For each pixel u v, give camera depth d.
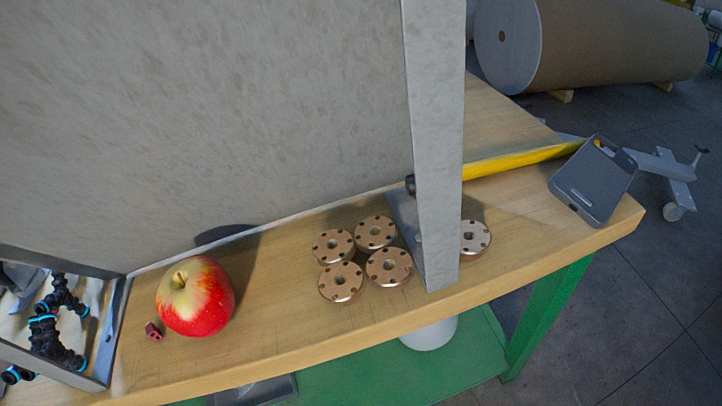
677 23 2.213
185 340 0.216
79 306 0.205
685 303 1.067
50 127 0.080
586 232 0.310
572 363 0.944
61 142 0.090
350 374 0.768
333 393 0.726
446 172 0.176
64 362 0.152
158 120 0.123
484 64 2.547
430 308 0.257
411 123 0.145
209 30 0.098
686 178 1.396
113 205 0.154
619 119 2.231
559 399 0.860
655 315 1.044
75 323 0.205
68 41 0.060
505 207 0.338
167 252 0.260
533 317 0.566
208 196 0.213
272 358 0.216
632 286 1.148
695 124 2.313
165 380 0.186
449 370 0.783
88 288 0.241
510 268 0.281
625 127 2.136
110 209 0.155
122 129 0.111
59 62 0.063
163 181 0.167
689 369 0.867
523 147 0.425
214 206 0.231
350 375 0.766
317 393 0.722
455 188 0.188
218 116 0.147
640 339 0.980
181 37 0.092
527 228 0.316
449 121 0.153
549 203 0.342
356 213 0.333
